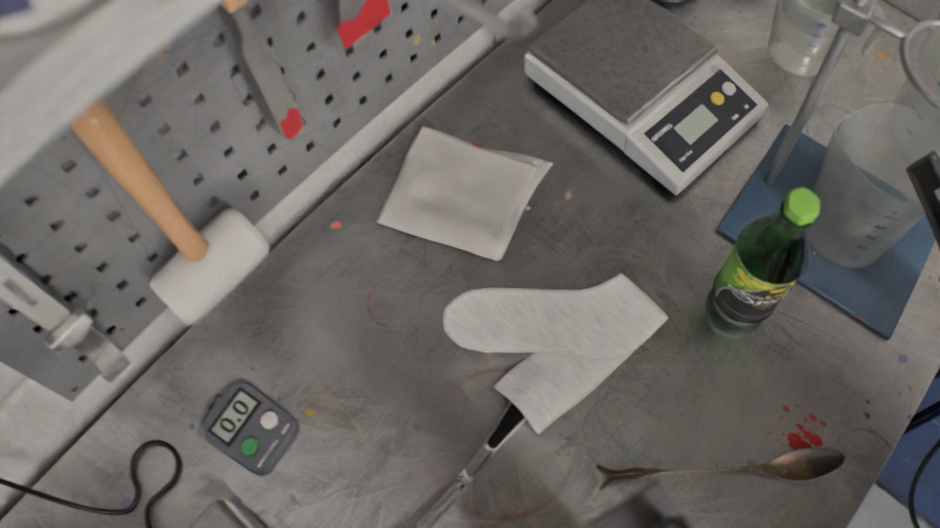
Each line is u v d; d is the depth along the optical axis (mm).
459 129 846
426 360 724
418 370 719
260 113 640
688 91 806
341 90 714
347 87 718
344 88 715
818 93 644
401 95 845
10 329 540
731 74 820
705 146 784
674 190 778
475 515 655
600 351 716
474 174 811
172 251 655
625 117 769
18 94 216
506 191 800
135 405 711
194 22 517
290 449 687
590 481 665
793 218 528
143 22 241
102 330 637
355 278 766
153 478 677
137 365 747
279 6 576
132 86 506
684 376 706
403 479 672
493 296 748
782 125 835
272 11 574
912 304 728
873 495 1483
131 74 499
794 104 849
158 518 659
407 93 852
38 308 497
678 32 821
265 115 647
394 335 736
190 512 661
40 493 604
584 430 686
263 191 713
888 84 861
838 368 701
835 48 590
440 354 726
